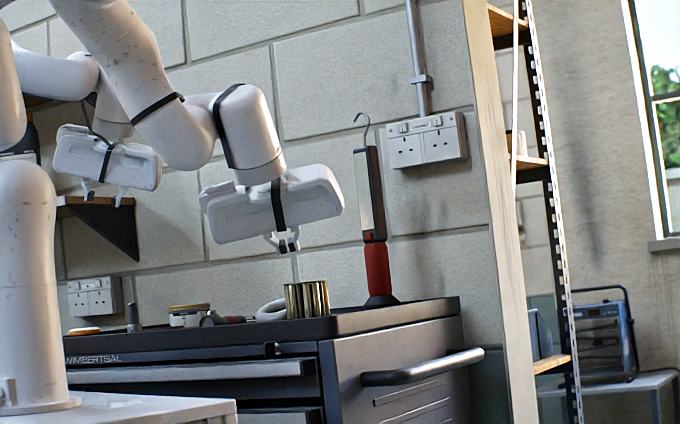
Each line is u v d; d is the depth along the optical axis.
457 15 1.878
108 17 1.300
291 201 1.465
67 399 1.193
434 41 1.903
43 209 1.195
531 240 4.481
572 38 4.384
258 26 2.122
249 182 1.427
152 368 1.621
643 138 4.209
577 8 4.371
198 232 2.199
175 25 2.243
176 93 1.323
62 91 1.684
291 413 1.446
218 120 1.387
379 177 1.787
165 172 2.255
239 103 1.371
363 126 1.985
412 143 1.879
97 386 1.696
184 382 1.592
